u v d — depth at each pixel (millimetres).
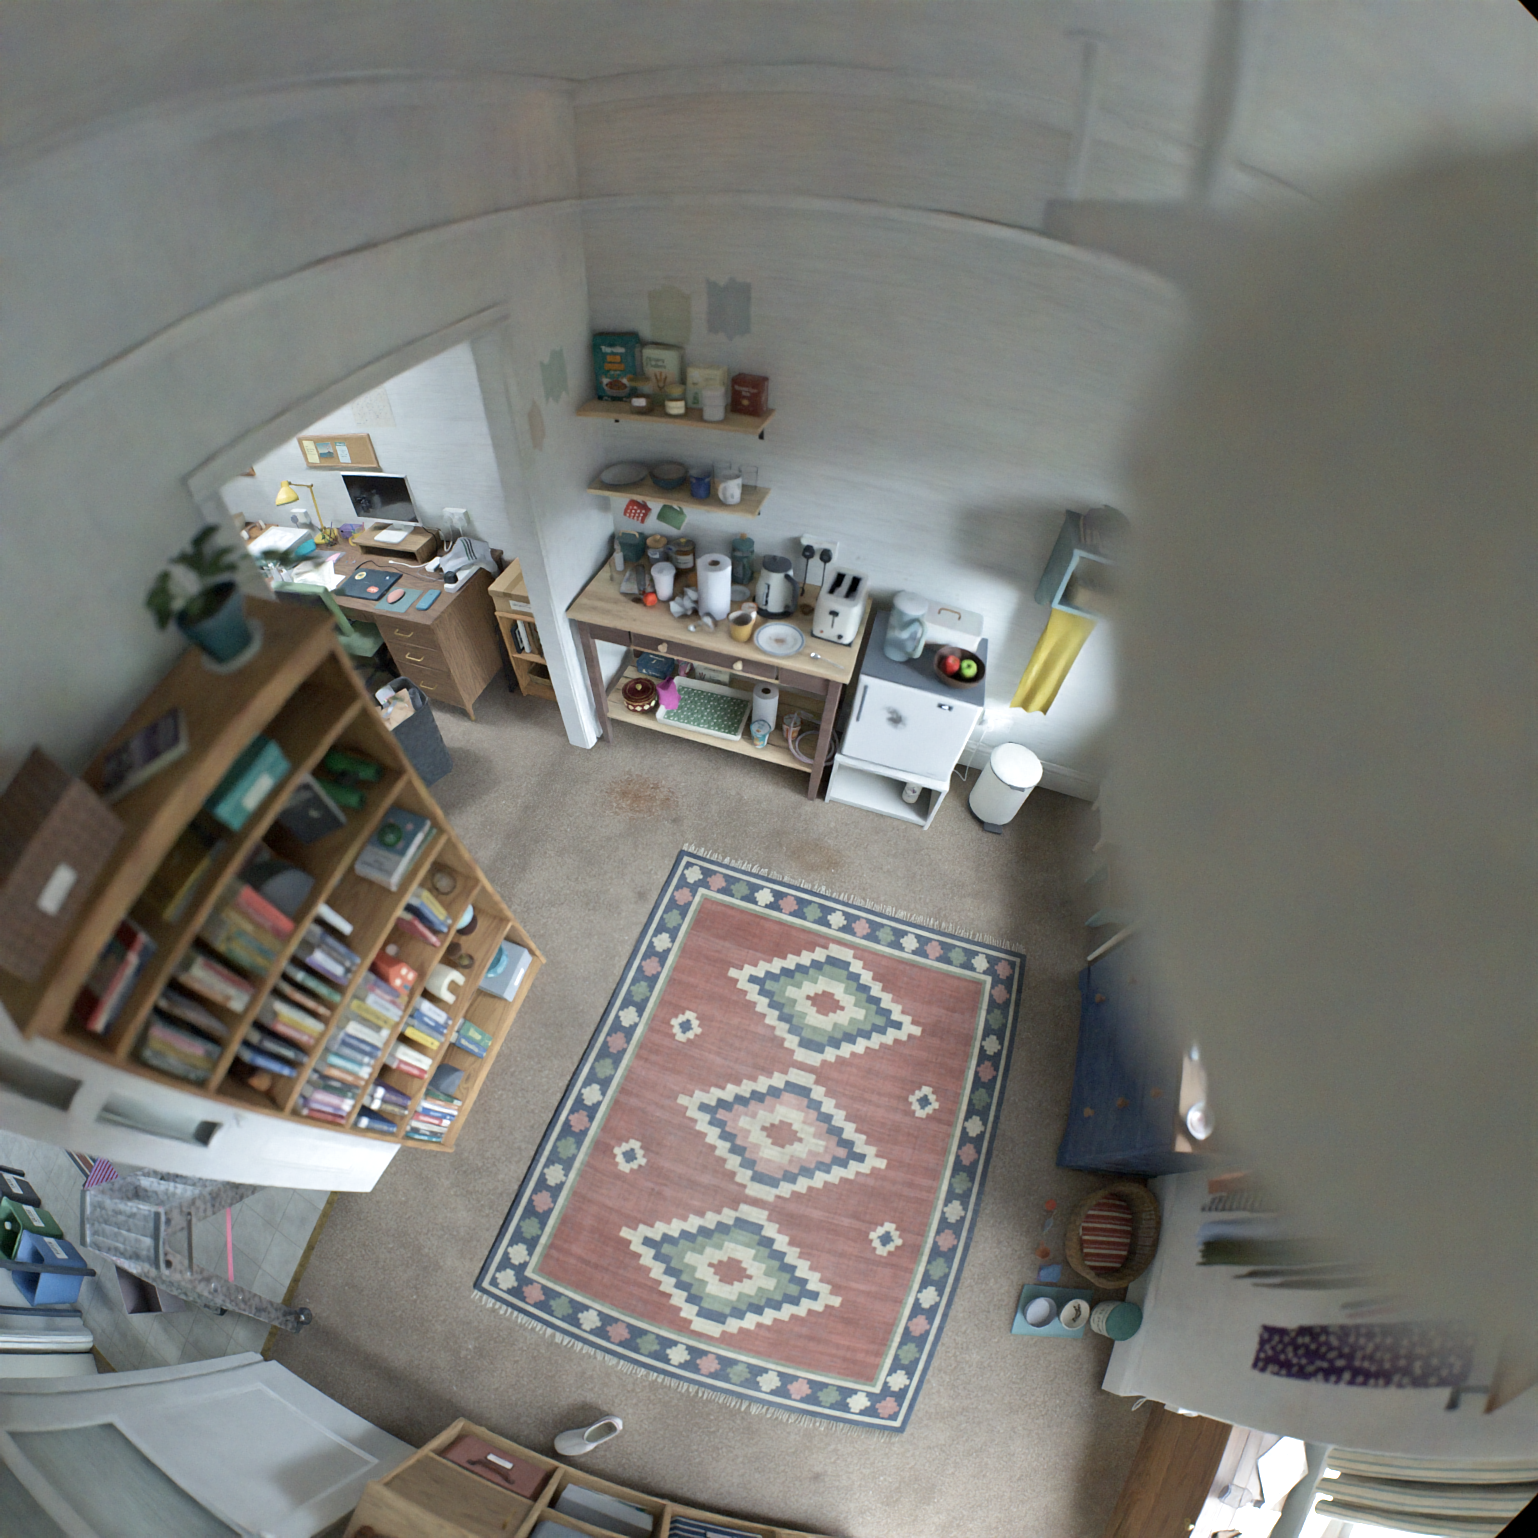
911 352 1663
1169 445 95
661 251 1620
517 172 1222
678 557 2510
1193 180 232
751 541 2387
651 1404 1348
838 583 2298
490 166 1127
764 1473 1172
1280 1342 595
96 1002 630
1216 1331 981
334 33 383
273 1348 1260
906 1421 1274
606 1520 909
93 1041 611
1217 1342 946
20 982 499
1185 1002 93
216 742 780
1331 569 54
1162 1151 1309
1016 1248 1659
